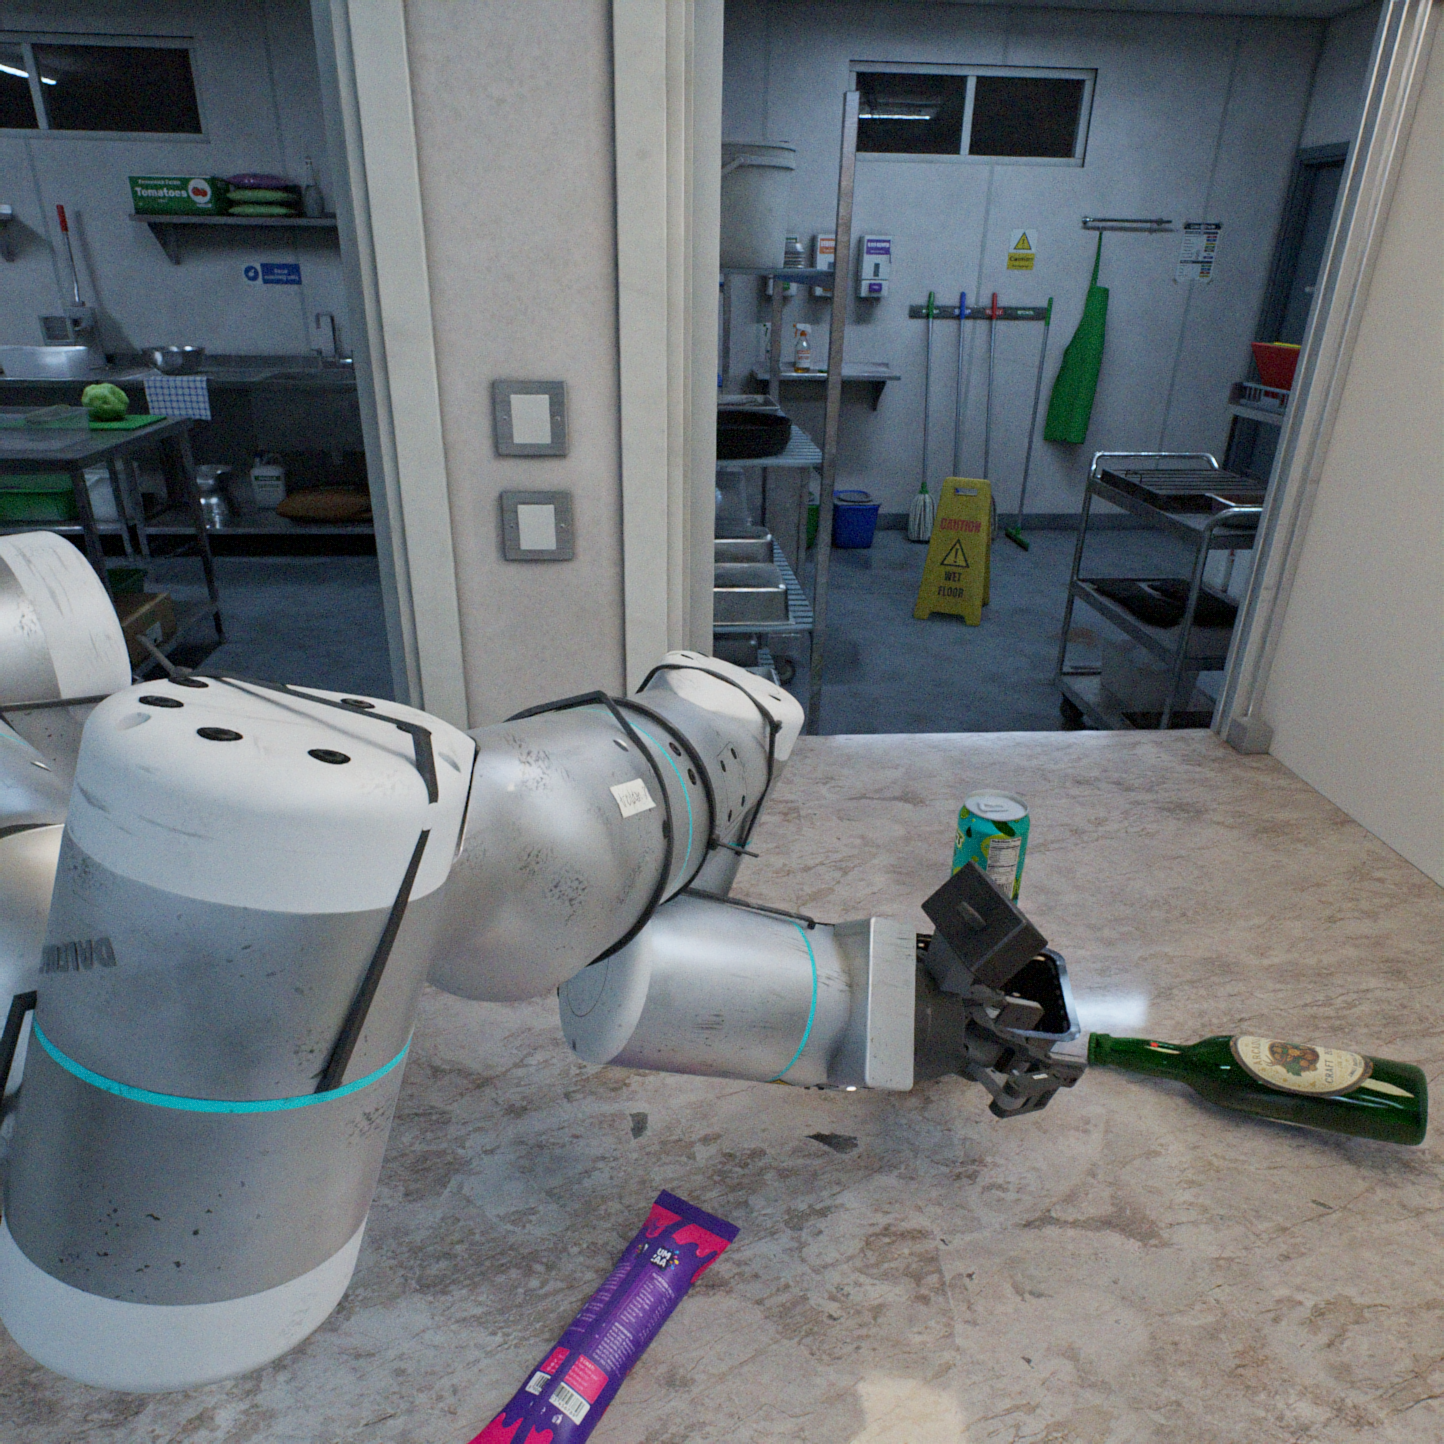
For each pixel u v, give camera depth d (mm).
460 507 1284
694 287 1314
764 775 603
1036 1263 660
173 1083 251
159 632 3701
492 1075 802
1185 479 3182
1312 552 1266
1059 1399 581
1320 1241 679
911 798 1228
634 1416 569
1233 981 924
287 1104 263
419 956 288
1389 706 1141
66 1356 266
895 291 5702
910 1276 650
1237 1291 645
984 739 1383
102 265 5351
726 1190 707
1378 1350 611
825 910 1013
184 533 5280
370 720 302
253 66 5045
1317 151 5386
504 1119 762
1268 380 4899
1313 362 1197
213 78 5053
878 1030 585
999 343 5860
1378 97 1087
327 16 1168
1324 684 1248
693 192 1269
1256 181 5610
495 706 1399
